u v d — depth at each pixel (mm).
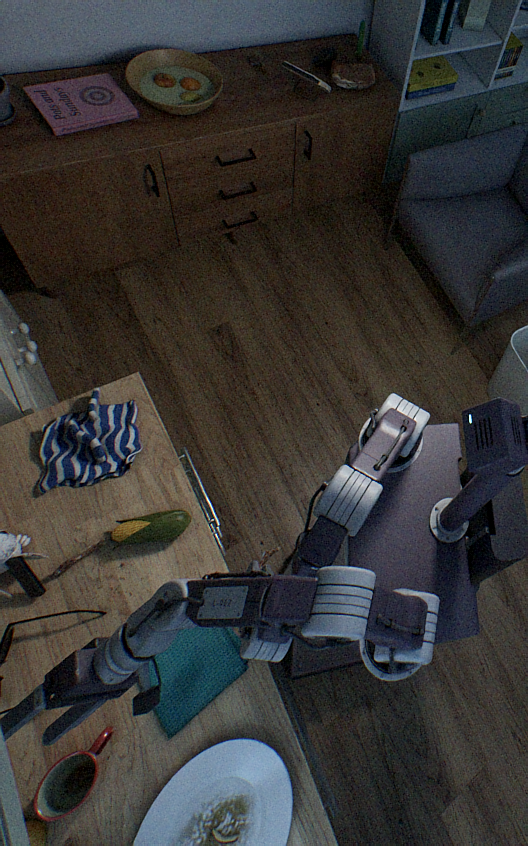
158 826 1228
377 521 1346
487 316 2717
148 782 1261
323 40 2684
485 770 2167
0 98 1928
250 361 2630
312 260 2982
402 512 1372
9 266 2551
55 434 1487
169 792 1249
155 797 1254
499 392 2762
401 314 2976
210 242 2867
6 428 1485
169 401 2454
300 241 3017
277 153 2505
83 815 1219
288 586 926
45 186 2033
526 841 2113
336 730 2097
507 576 2500
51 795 1214
